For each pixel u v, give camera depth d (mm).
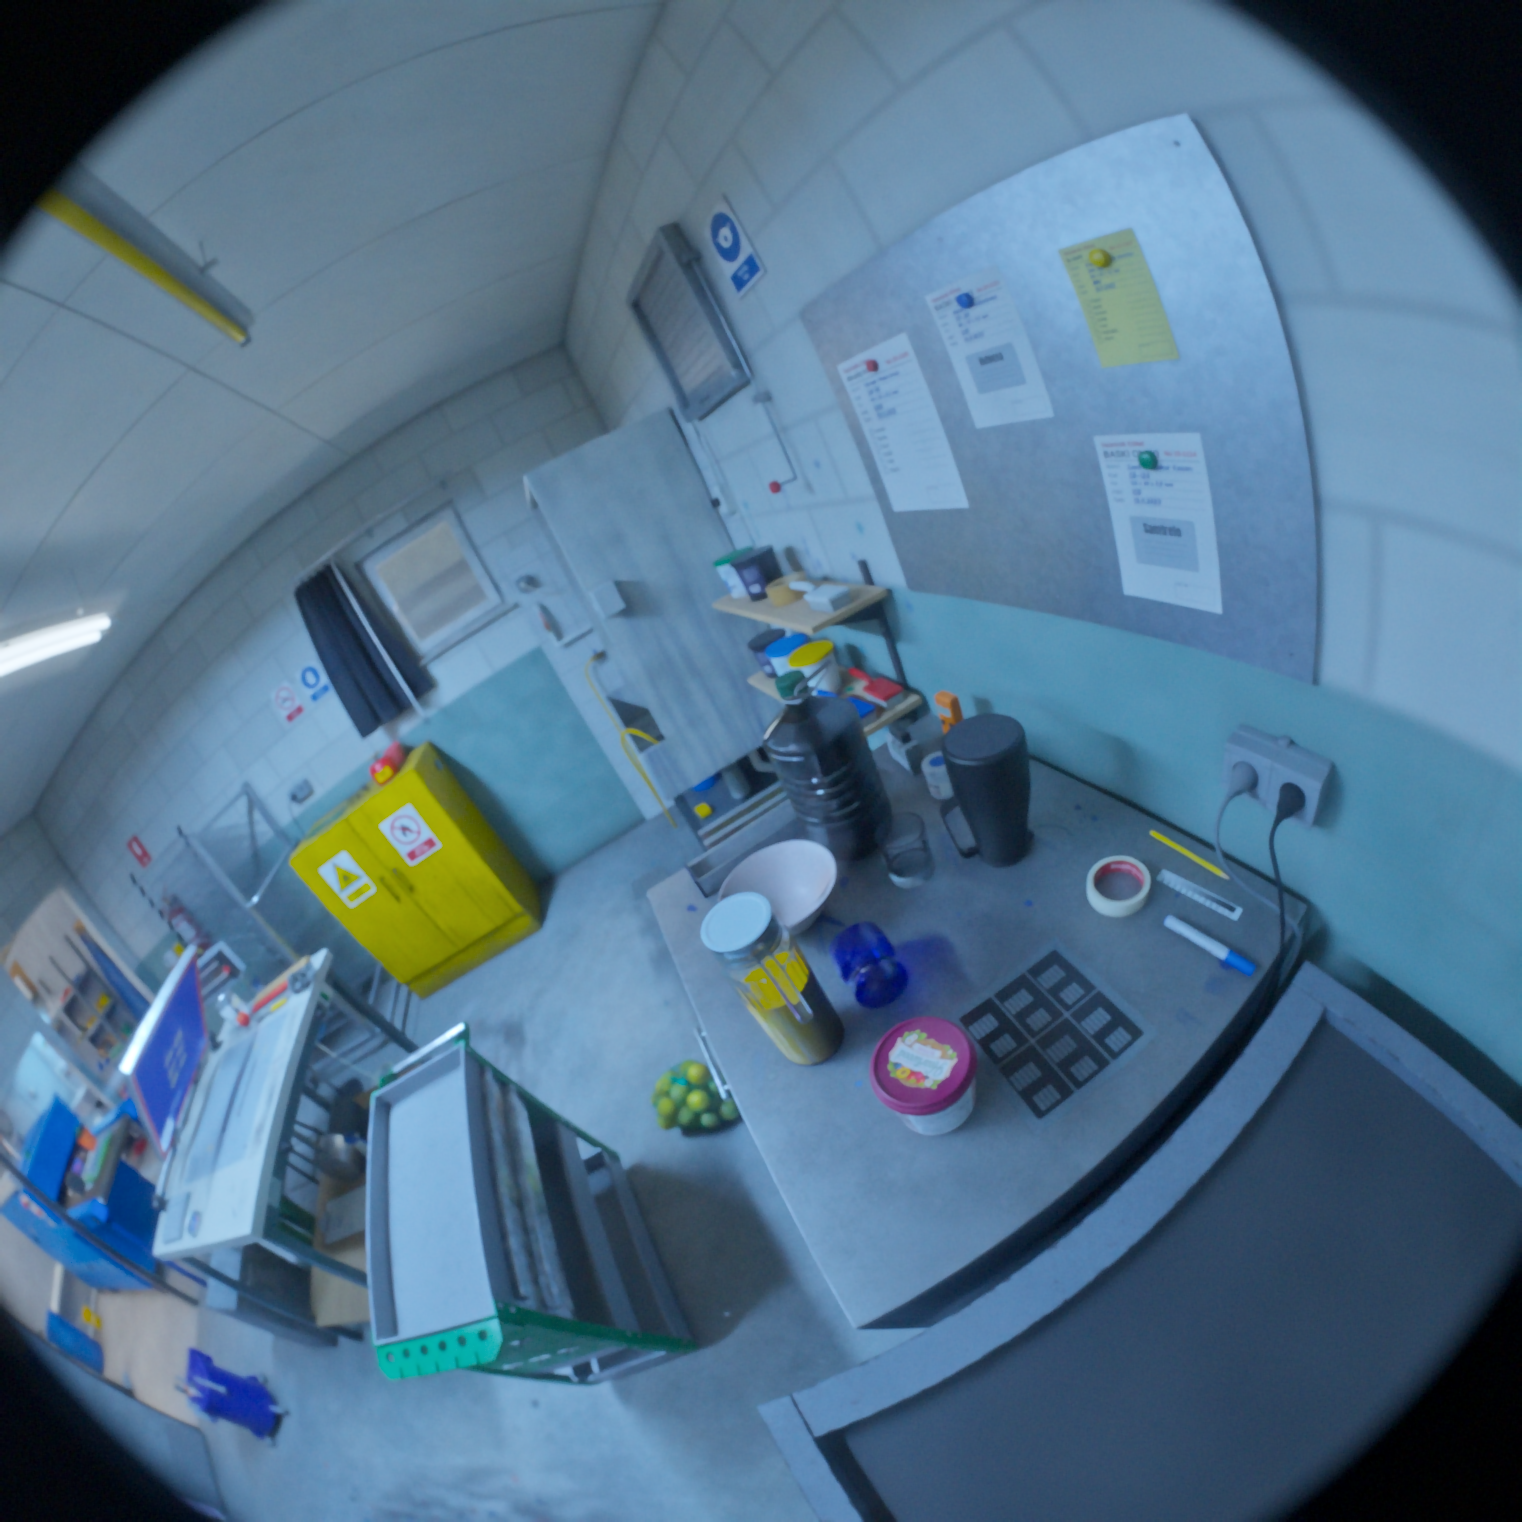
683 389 1381
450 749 2736
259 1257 972
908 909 826
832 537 1257
